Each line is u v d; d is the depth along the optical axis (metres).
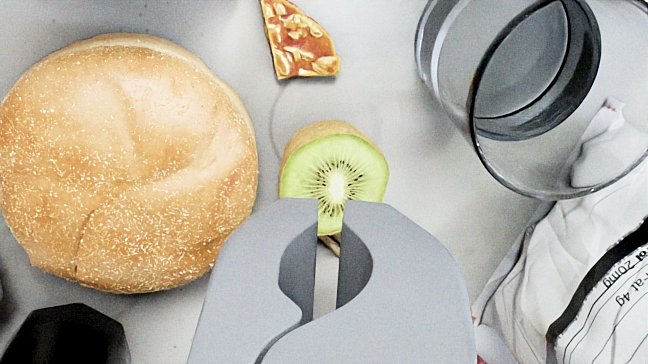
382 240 0.201
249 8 0.310
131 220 0.289
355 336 0.159
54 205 0.281
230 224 0.302
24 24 0.298
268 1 0.303
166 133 0.275
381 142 0.348
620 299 0.288
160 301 0.367
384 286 0.177
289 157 0.305
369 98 0.337
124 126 0.273
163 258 0.300
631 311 0.281
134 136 0.274
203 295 0.369
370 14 0.320
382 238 0.202
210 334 0.157
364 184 0.318
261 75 0.324
